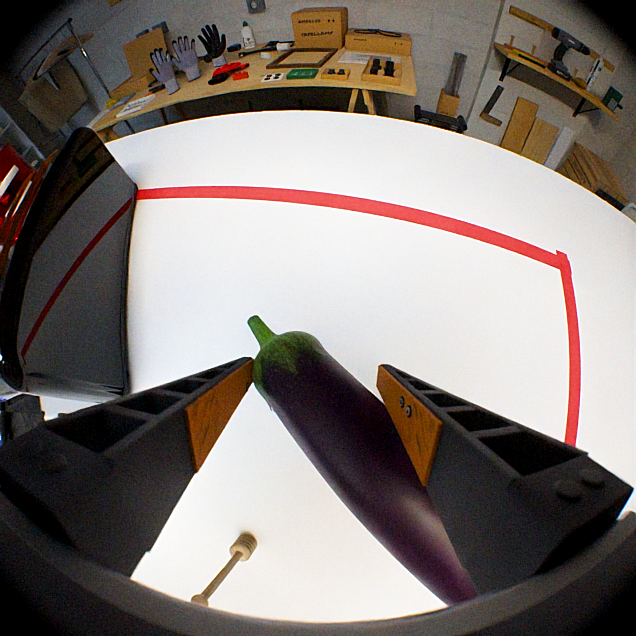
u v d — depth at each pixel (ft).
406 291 0.840
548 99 2.332
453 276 0.846
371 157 1.052
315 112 1.215
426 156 1.045
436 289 0.835
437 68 2.908
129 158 1.283
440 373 0.752
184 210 1.033
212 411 0.202
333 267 0.883
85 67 2.561
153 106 2.401
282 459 0.707
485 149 1.067
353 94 2.231
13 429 0.700
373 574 0.563
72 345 0.559
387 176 1.007
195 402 0.174
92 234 0.730
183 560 0.592
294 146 1.110
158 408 0.175
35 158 3.888
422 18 2.051
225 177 1.076
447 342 0.779
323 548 0.608
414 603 0.502
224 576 0.414
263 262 0.909
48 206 0.490
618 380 0.647
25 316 0.392
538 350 0.739
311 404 0.277
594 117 2.080
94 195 0.744
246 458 0.712
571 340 0.732
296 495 0.670
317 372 0.296
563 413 0.657
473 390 0.725
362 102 4.085
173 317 0.871
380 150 1.067
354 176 1.015
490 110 3.161
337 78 2.072
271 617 0.511
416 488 0.226
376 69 1.955
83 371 0.580
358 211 0.951
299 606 0.530
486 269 0.846
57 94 2.494
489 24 1.686
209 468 0.705
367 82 2.043
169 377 0.804
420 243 0.893
